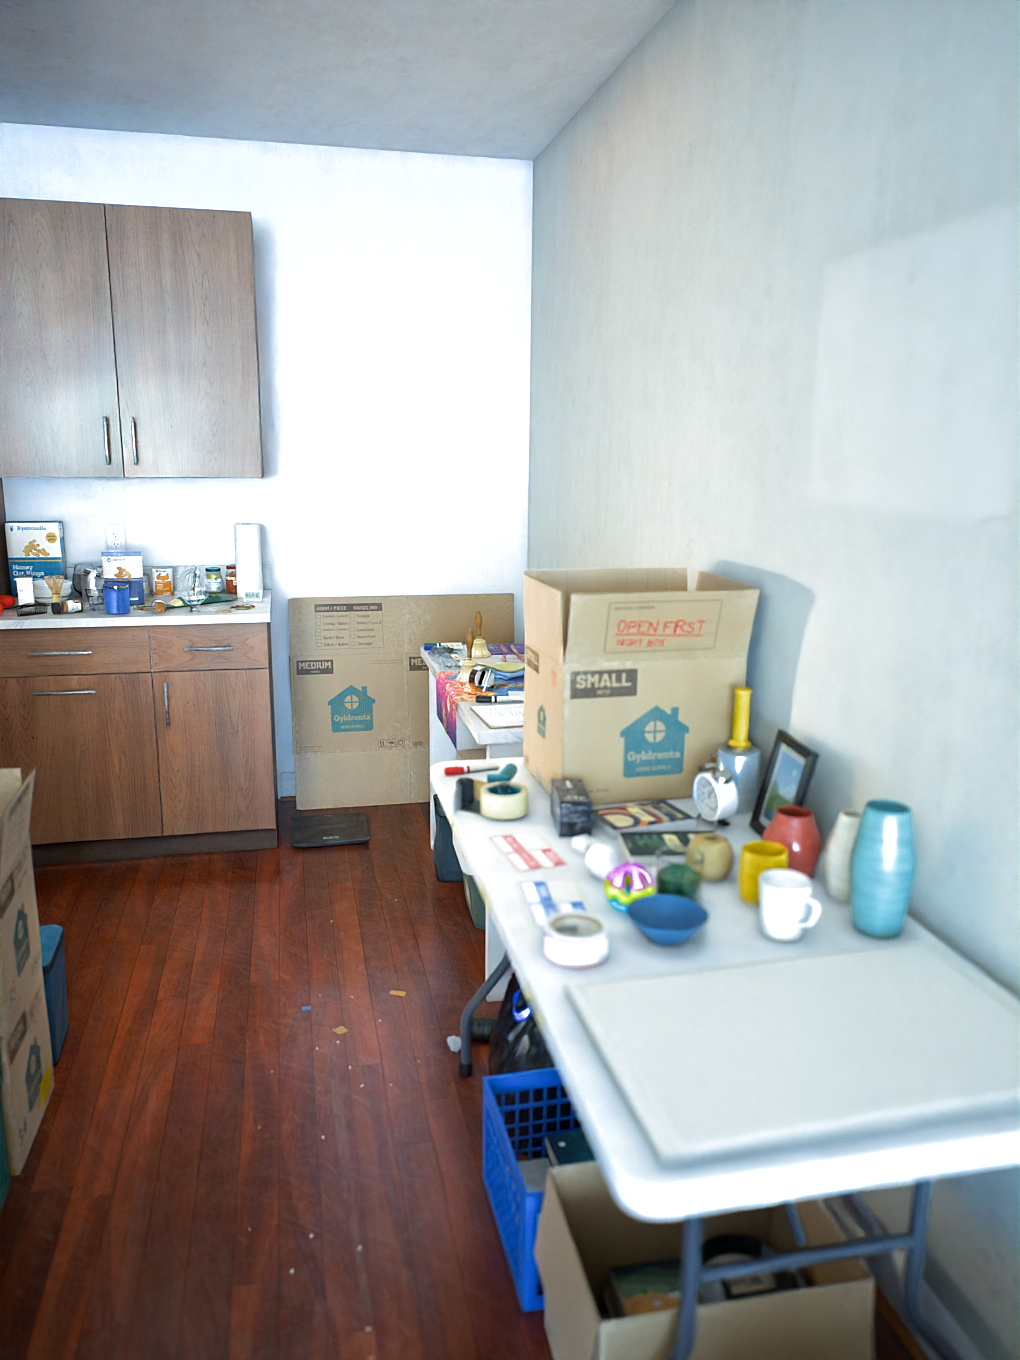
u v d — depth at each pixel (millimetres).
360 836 3934
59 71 3122
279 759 4365
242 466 3752
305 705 4237
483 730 2646
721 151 2354
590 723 2172
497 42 2858
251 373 3688
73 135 3689
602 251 3235
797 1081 1232
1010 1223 1522
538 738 2346
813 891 1803
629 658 2160
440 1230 2001
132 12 2685
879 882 1597
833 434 1924
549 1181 1700
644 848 1936
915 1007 1397
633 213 2944
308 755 4260
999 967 1524
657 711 2205
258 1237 1979
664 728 2218
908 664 1719
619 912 1714
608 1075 1270
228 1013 2752
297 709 4232
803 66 1980
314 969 2986
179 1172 2152
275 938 3170
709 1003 1402
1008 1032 1340
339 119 3556
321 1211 2047
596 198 3274
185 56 2988
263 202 3872
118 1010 2760
